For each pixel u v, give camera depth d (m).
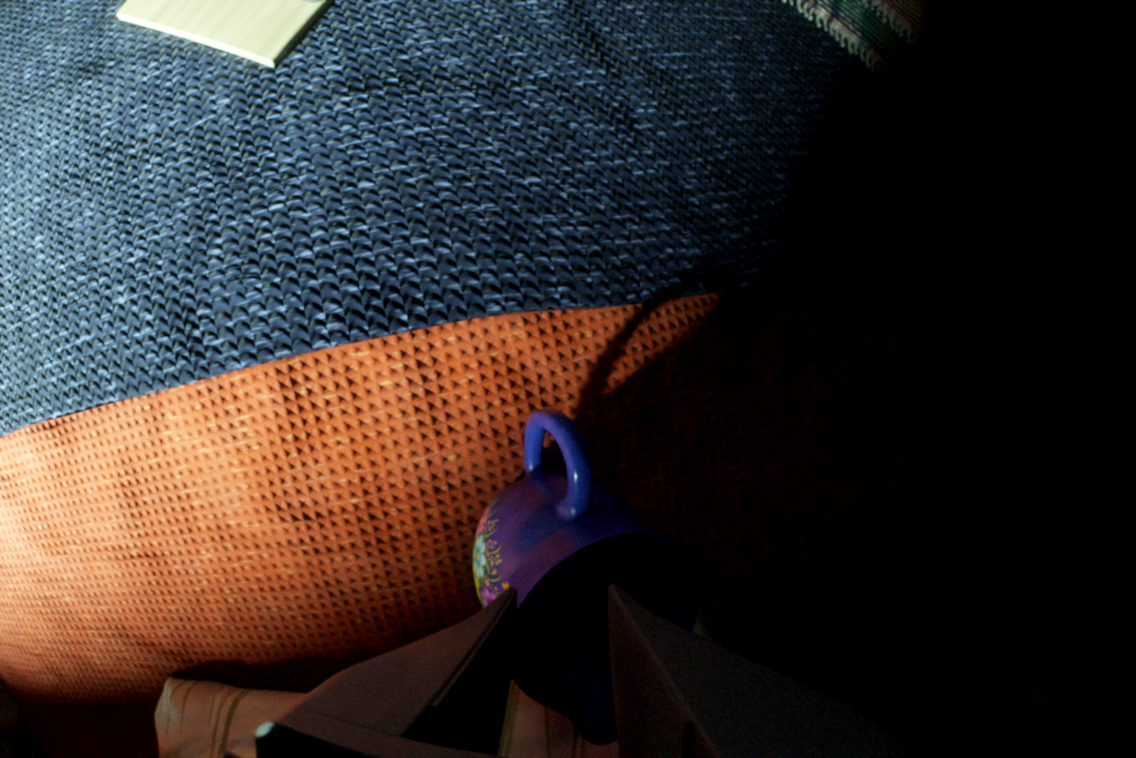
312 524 0.262
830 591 0.203
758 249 0.214
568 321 0.242
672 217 0.222
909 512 0.211
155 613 0.288
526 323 0.244
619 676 0.065
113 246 0.261
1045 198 0.185
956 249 0.199
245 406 0.267
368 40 0.240
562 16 0.225
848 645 0.164
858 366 0.221
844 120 0.201
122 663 0.292
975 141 0.248
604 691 0.138
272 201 0.249
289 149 0.247
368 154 0.243
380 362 0.253
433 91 0.237
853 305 0.221
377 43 0.239
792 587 0.227
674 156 0.223
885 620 0.158
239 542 0.273
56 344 0.264
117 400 0.259
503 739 0.162
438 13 0.234
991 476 0.196
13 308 0.272
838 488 0.223
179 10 0.243
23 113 0.268
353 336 0.243
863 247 0.202
